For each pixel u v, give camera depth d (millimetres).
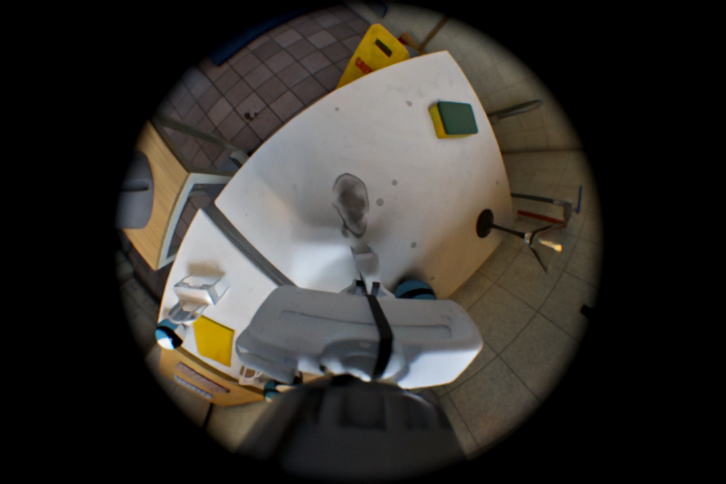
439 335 96
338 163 211
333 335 88
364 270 211
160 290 881
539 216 299
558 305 162
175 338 190
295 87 683
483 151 245
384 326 89
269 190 203
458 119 184
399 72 165
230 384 363
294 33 462
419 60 156
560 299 164
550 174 347
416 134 214
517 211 383
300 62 601
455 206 277
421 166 236
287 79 642
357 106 183
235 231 243
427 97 190
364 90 173
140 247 195
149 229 196
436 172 245
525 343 178
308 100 743
